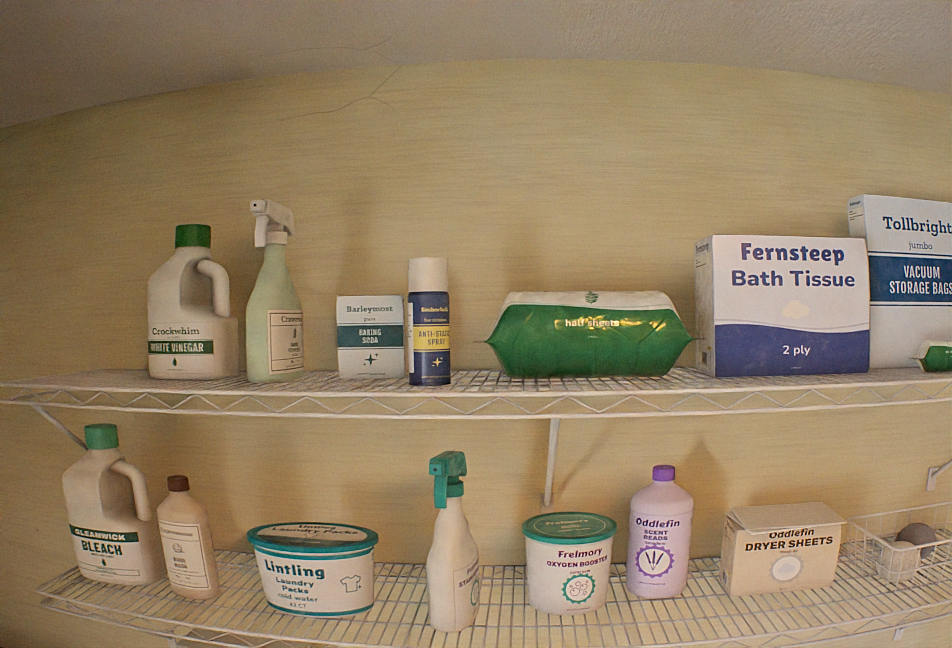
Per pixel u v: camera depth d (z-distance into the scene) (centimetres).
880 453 98.0
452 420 101.2
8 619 107.7
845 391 98.1
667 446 99.8
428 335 77.4
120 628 105.8
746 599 99.8
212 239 102.3
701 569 100.0
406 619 102.6
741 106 97.6
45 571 106.3
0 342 105.2
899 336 84.8
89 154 103.1
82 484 81.5
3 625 107.9
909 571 74.8
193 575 80.8
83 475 82.1
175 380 83.6
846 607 98.9
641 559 85.2
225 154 101.8
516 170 99.7
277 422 102.6
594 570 80.9
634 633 100.9
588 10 79.6
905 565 75.0
